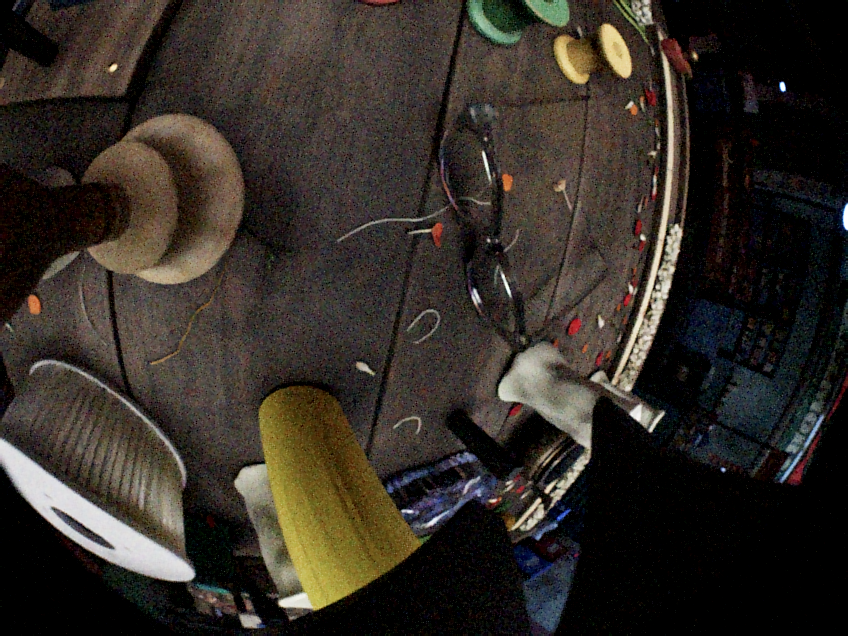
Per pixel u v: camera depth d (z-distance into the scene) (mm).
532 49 186
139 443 95
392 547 65
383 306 176
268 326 149
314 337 161
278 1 114
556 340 257
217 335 138
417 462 220
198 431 137
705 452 2162
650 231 322
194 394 135
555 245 229
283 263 148
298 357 160
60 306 87
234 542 157
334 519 74
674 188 325
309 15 123
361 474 104
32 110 53
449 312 196
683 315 3081
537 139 202
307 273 154
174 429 130
